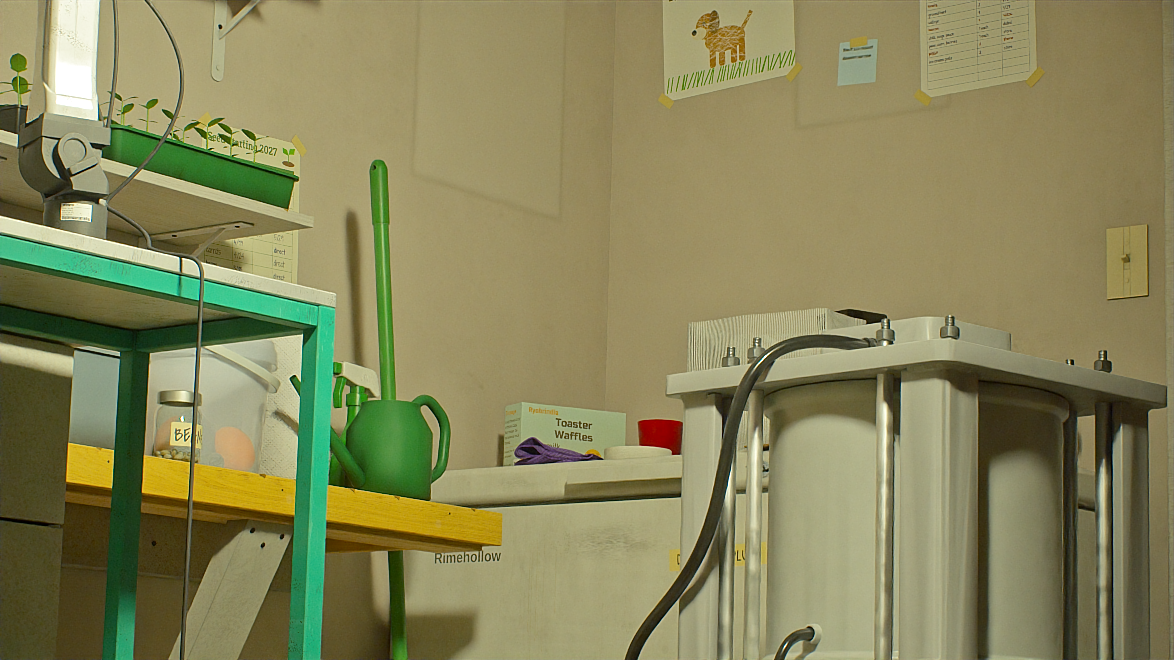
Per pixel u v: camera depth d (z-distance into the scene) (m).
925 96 4.470
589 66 4.824
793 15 4.660
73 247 2.457
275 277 4.113
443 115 4.476
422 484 3.746
